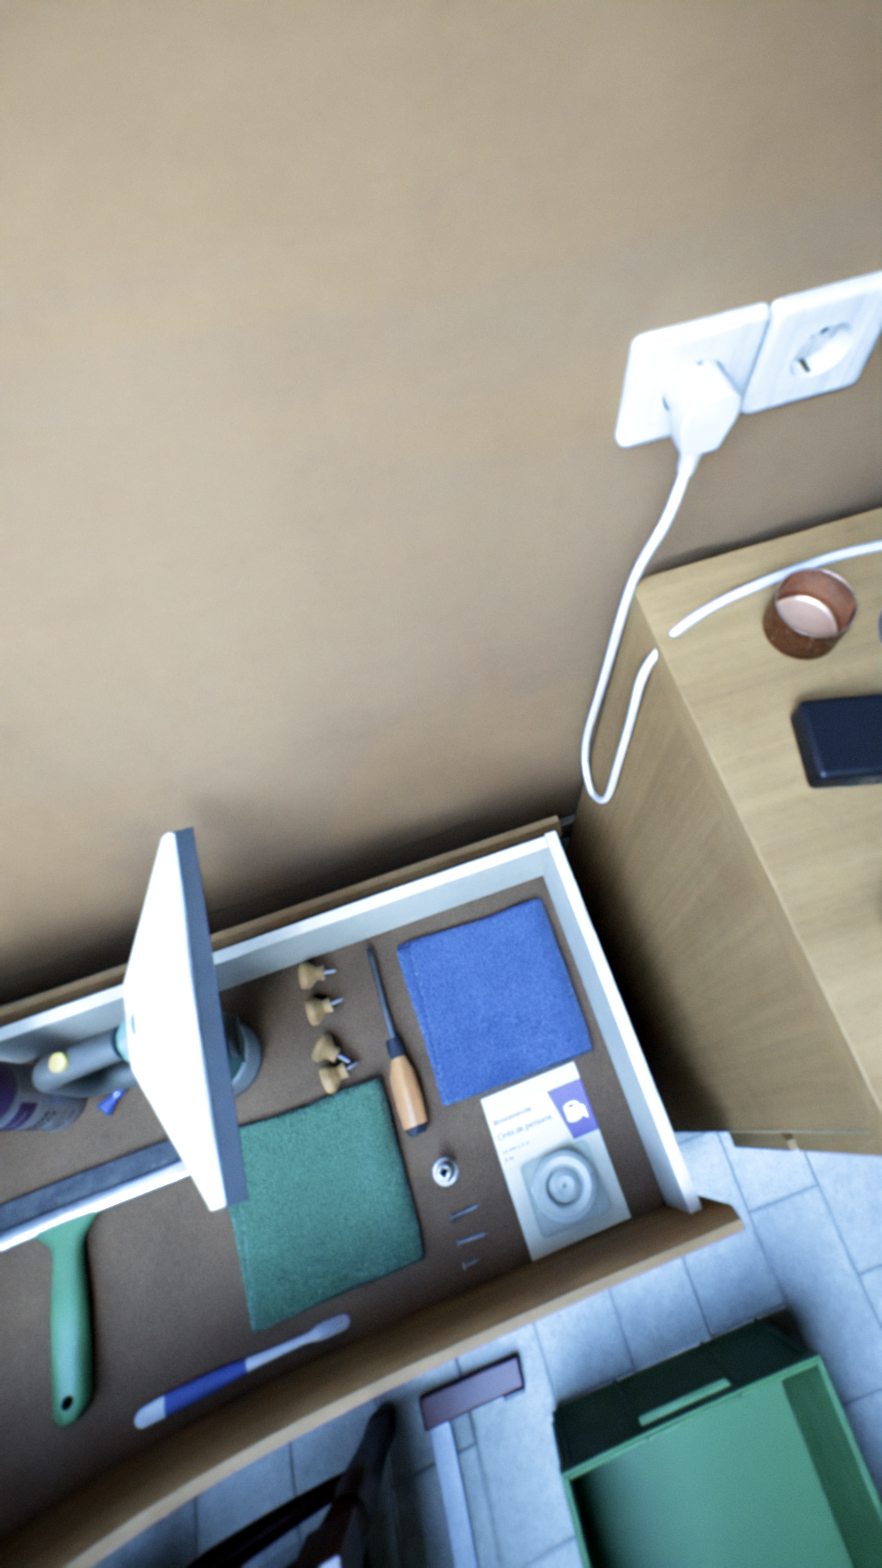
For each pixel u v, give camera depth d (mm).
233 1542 923
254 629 644
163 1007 693
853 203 486
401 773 973
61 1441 852
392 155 380
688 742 676
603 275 470
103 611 574
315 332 442
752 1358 1018
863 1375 1131
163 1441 835
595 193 427
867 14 402
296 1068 974
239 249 394
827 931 589
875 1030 565
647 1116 875
